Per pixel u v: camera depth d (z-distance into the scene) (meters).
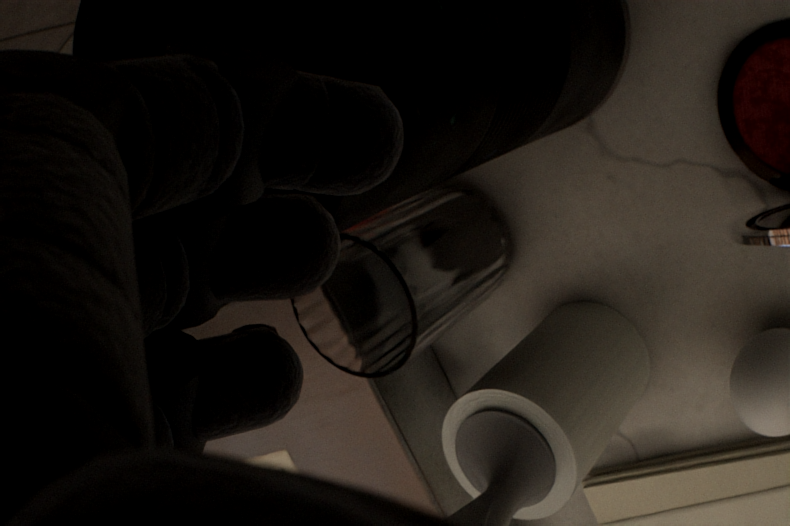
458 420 0.322
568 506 0.448
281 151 0.079
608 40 0.259
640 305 0.351
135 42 0.197
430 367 0.430
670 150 0.299
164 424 0.100
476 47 0.184
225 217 0.091
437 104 0.179
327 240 0.101
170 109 0.063
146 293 0.085
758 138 0.270
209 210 0.090
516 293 0.385
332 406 0.416
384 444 0.412
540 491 0.307
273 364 0.109
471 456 0.322
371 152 0.084
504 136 0.232
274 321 0.402
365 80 0.152
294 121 0.077
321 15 0.258
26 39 0.291
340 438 0.428
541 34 0.213
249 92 0.071
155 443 0.098
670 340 0.353
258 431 0.464
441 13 0.169
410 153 0.183
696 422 0.370
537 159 0.335
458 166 0.223
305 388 0.419
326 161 0.082
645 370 0.362
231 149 0.072
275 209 0.097
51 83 0.052
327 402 0.417
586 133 0.315
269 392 0.109
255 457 0.480
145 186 0.064
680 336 0.349
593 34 0.246
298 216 0.098
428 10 0.165
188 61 0.067
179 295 0.090
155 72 0.062
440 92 0.178
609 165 0.318
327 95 0.079
